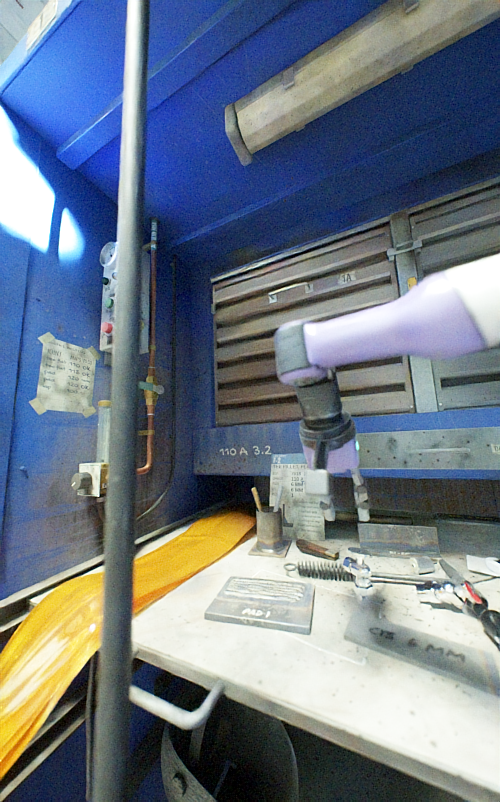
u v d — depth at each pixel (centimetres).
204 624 35.4
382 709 23.4
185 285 94.1
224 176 64.5
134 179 22.1
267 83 47.1
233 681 27.0
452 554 51.6
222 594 40.3
